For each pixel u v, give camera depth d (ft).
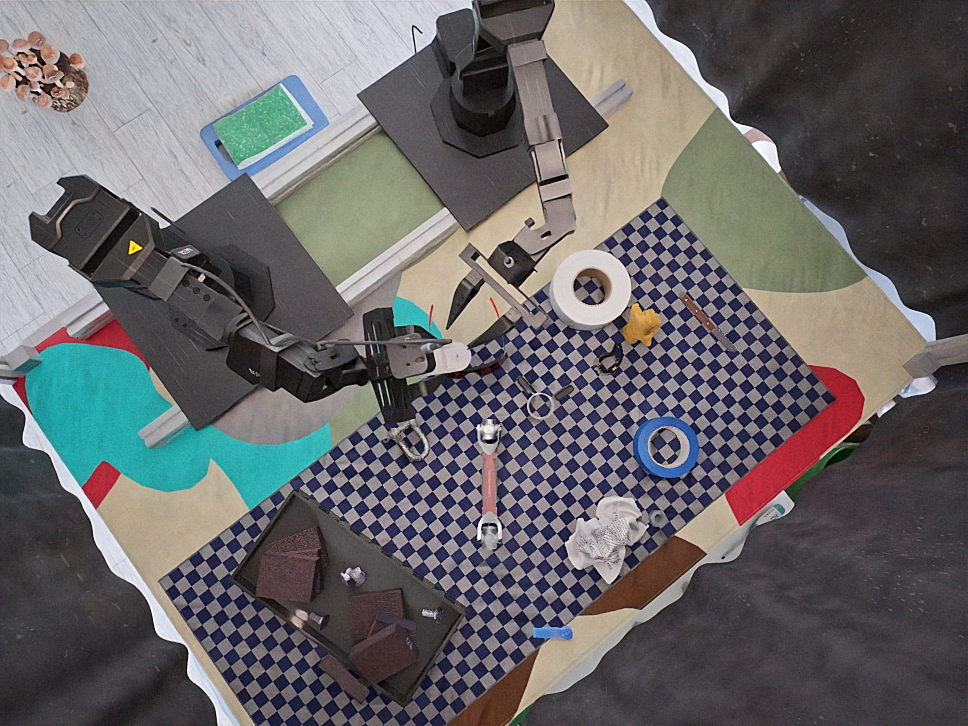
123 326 3.404
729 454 3.480
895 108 2.825
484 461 3.377
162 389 3.507
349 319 3.577
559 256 3.644
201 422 3.331
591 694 3.078
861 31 2.804
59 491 3.356
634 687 2.810
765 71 3.329
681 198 3.703
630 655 3.106
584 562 3.305
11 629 2.511
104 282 1.990
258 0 7.036
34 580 2.824
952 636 1.894
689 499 3.442
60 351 3.534
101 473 3.436
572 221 2.261
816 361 3.566
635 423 3.501
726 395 3.529
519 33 2.203
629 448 3.480
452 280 3.616
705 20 3.576
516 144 3.550
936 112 2.689
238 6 7.022
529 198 3.695
